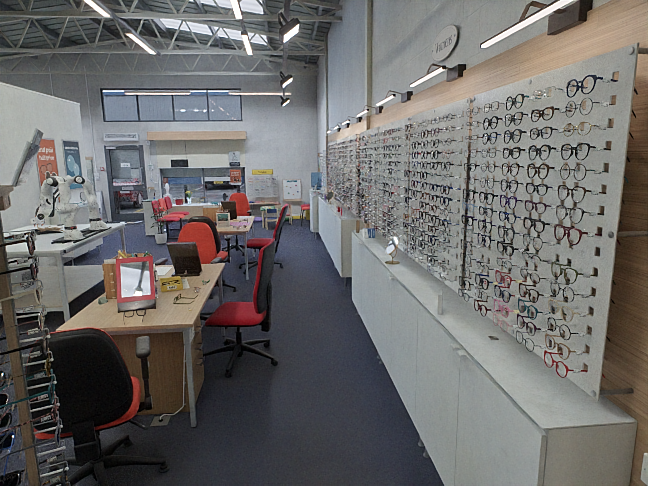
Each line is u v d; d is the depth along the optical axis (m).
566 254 1.443
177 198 12.517
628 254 1.338
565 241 1.446
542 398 1.449
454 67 2.543
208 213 6.714
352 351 3.999
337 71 7.999
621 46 1.340
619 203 1.209
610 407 1.392
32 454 1.164
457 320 2.144
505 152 1.695
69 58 11.793
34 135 0.988
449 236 2.460
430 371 2.292
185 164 12.498
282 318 4.843
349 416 2.998
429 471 2.465
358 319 4.783
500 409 1.544
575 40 1.546
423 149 2.862
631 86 1.155
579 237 1.287
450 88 2.691
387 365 3.281
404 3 3.666
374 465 2.519
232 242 9.265
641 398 1.306
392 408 3.086
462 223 2.275
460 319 2.156
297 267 7.083
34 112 6.831
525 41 1.859
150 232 10.272
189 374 2.822
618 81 1.199
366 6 4.957
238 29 9.283
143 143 12.375
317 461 2.558
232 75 12.275
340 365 3.733
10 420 1.283
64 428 2.022
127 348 2.945
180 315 2.869
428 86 3.140
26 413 1.142
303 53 9.498
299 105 12.601
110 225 6.167
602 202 1.273
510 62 1.985
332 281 6.259
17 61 11.136
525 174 1.671
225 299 5.523
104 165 12.381
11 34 10.166
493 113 1.907
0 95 6.012
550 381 1.556
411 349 2.631
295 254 8.036
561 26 1.573
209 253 4.657
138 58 11.959
